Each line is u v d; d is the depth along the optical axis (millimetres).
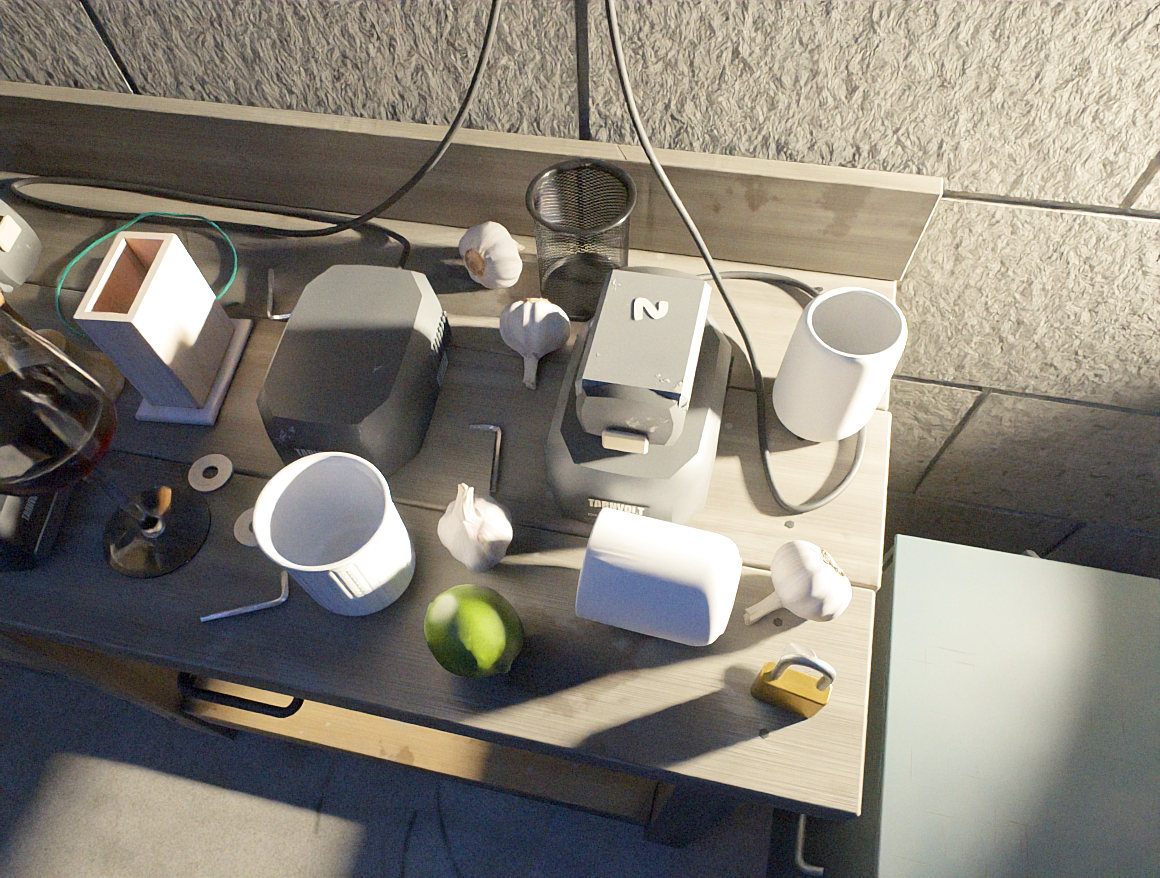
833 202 601
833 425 552
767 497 568
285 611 548
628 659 518
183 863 1277
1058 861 646
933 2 497
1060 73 517
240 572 564
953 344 754
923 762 688
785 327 640
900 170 605
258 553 571
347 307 593
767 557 546
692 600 458
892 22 513
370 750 1143
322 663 529
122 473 610
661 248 682
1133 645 725
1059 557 1054
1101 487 899
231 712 1181
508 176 650
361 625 540
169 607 555
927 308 721
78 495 603
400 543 502
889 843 660
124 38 661
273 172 707
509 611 487
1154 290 649
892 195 584
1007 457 890
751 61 557
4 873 1285
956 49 519
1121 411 784
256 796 1319
